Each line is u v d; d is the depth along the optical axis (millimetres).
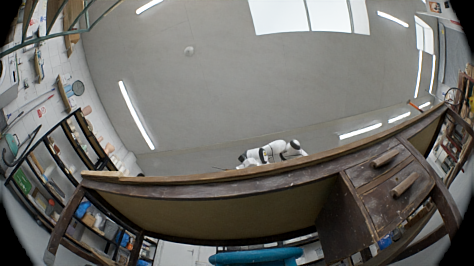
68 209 369
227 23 1583
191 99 2136
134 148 2680
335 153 455
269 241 880
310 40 1653
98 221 1133
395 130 408
